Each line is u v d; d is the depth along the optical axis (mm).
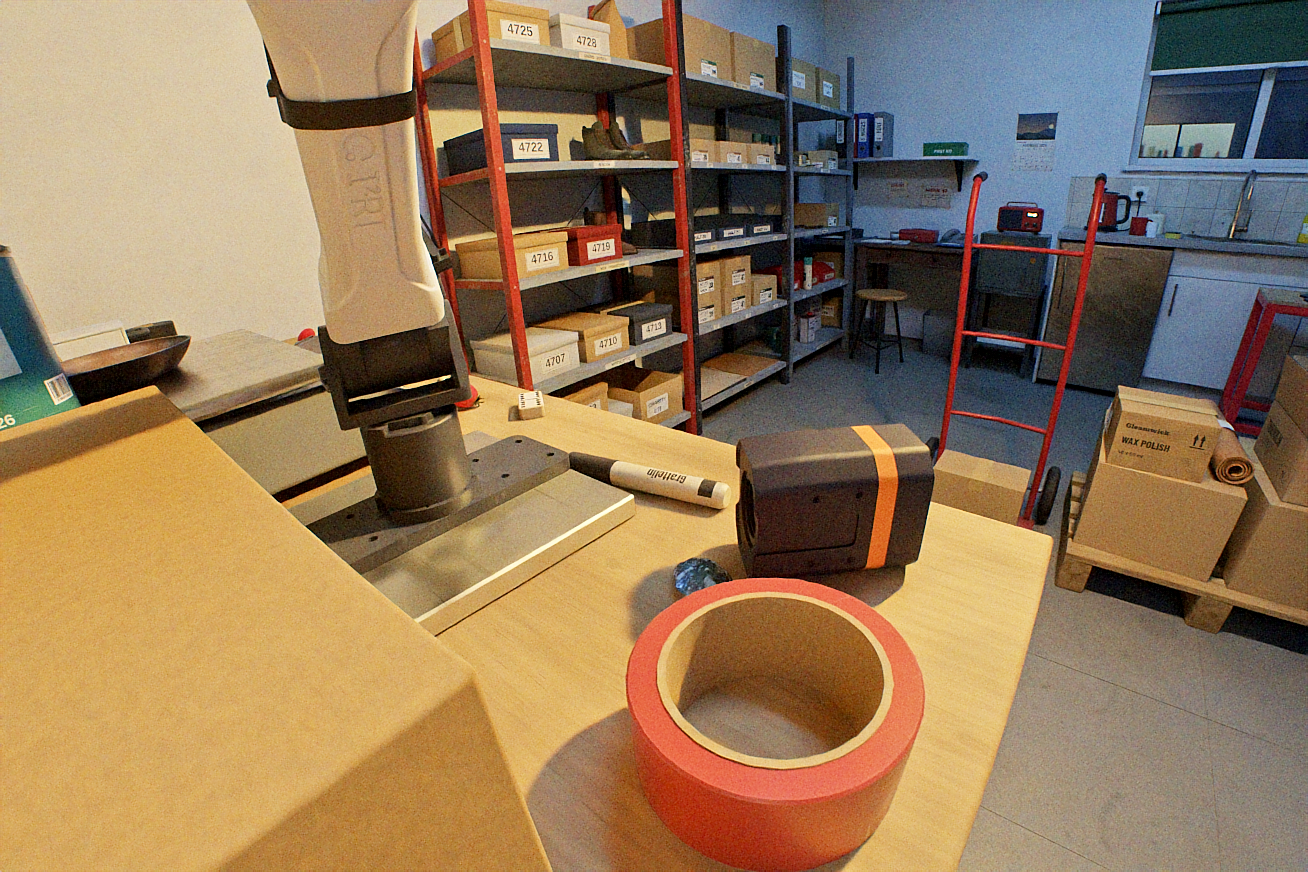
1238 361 2203
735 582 228
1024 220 2863
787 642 226
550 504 359
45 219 1047
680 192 2100
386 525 327
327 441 427
